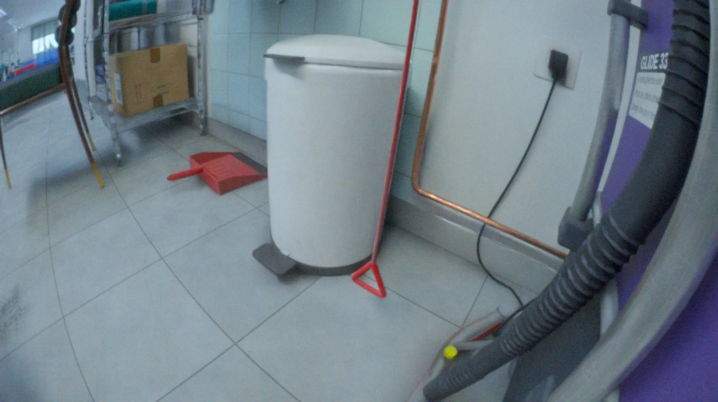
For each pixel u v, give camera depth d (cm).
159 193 80.3
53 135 114.9
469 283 65.6
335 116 45.5
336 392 41.4
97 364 33.0
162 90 103.2
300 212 55.5
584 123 45.7
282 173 53.4
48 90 49.4
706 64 5.8
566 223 29.8
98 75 120.5
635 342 7.2
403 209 78.2
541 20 42.7
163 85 102.6
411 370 46.2
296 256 61.7
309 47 41.4
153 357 38.9
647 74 17.2
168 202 77.2
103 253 55.2
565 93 45.9
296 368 44.1
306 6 70.0
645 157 10.7
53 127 127.1
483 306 59.9
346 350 48.5
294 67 41.9
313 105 44.7
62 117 145.4
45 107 179.6
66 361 30.0
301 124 46.7
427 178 71.4
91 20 114.2
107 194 75.3
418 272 67.4
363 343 50.2
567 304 17.6
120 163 91.3
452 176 67.3
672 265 6.0
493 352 27.5
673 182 9.2
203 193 83.5
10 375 18.6
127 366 35.5
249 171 97.1
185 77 110.2
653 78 15.6
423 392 38.1
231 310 51.7
